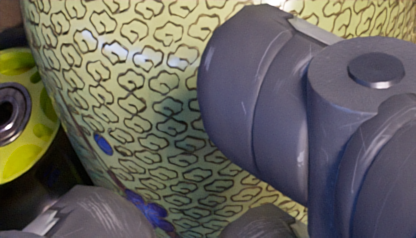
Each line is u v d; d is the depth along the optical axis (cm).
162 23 24.7
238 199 26.8
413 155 15.1
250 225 20.0
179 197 27.0
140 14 24.9
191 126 25.2
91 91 25.8
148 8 24.8
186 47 24.6
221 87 18.3
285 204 27.3
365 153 15.7
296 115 17.2
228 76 18.2
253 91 17.8
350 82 16.7
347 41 17.7
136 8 24.9
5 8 45.1
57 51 26.2
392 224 14.9
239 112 18.0
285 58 17.7
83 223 19.8
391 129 15.7
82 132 27.2
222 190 26.6
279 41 18.0
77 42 25.7
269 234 19.7
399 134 15.5
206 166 25.9
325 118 16.5
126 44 25.0
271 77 17.7
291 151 17.3
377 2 25.6
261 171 18.1
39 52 27.1
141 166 26.6
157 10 24.7
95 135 26.7
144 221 20.7
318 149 16.8
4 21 44.7
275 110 17.5
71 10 25.8
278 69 17.6
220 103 18.3
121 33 25.0
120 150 26.5
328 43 17.9
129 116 25.5
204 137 25.4
